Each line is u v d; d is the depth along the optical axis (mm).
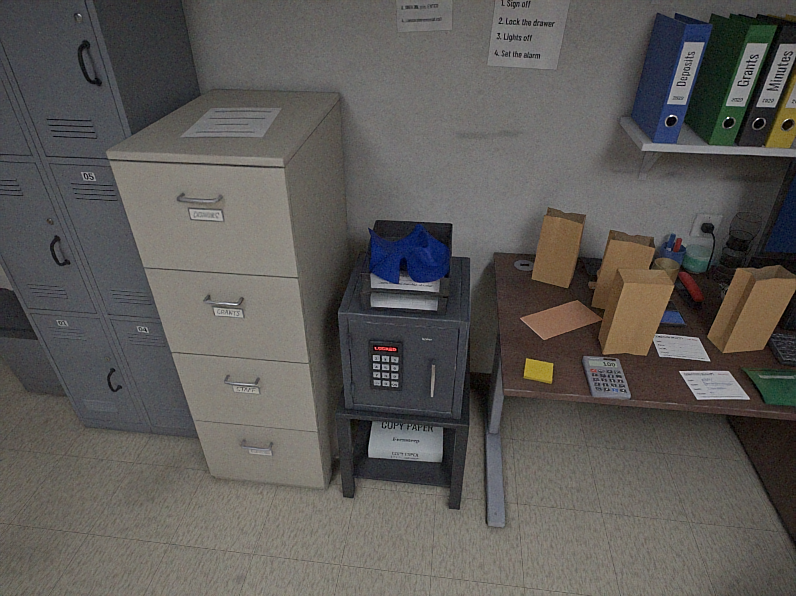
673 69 1353
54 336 1929
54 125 1450
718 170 1740
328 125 1622
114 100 1390
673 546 1801
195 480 2022
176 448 2149
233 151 1261
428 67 1668
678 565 1747
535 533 1841
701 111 1502
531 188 1854
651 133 1475
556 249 1754
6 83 1398
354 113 1780
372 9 1594
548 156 1783
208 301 1456
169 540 1821
